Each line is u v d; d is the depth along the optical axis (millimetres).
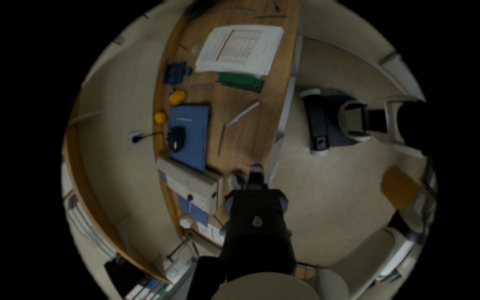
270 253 83
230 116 362
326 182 1131
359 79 553
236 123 364
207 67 306
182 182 434
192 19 175
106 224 187
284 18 133
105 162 243
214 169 474
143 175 506
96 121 131
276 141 618
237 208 173
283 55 221
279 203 181
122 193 371
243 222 124
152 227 623
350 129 400
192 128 384
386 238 60
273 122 322
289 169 1250
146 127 437
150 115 431
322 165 1088
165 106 458
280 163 1264
